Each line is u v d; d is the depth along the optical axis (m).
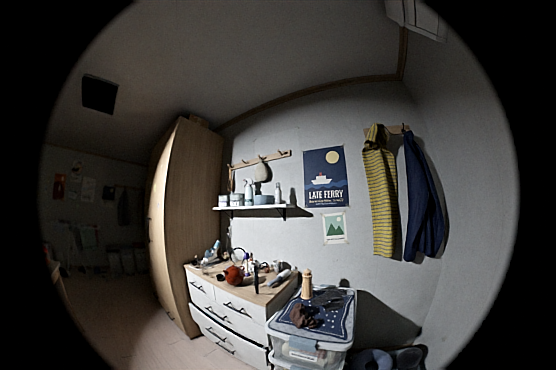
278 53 0.658
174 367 0.282
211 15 0.288
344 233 0.805
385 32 0.302
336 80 0.871
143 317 0.671
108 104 0.492
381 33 0.325
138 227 2.038
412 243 0.488
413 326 0.394
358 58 0.605
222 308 0.653
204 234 1.140
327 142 0.921
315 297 0.623
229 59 0.668
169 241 0.836
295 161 1.024
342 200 0.837
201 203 1.153
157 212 0.918
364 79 0.781
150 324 0.632
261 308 0.531
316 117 0.978
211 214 1.240
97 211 1.196
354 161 0.822
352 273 0.740
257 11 0.323
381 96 0.731
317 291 0.685
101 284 0.665
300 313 0.451
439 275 0.415
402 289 0.547
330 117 0.924
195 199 1.100
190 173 1.069
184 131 1.003
